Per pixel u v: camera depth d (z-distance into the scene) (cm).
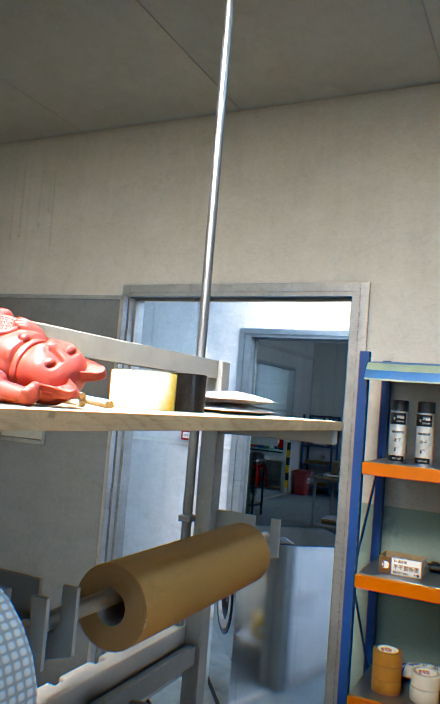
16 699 57.6
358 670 269.7
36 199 372.7
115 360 110.6
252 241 310.1
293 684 322.8
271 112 312.4
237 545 118.9
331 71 276.0
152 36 260.3
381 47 255.1
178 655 135.1
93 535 325.1
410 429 270.0
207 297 147.6
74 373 63.6
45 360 62.3
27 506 340.6
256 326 482.4
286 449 1216.6
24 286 370.2
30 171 376.8
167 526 498.7
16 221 377.8
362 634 252.8
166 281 329.0
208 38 258.5
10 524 343.4
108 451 326.3
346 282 286.9
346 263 288.9
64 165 366.0
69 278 356.5
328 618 328.0
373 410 277.4
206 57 272.8
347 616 232.1
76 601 78.3
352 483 235.9
